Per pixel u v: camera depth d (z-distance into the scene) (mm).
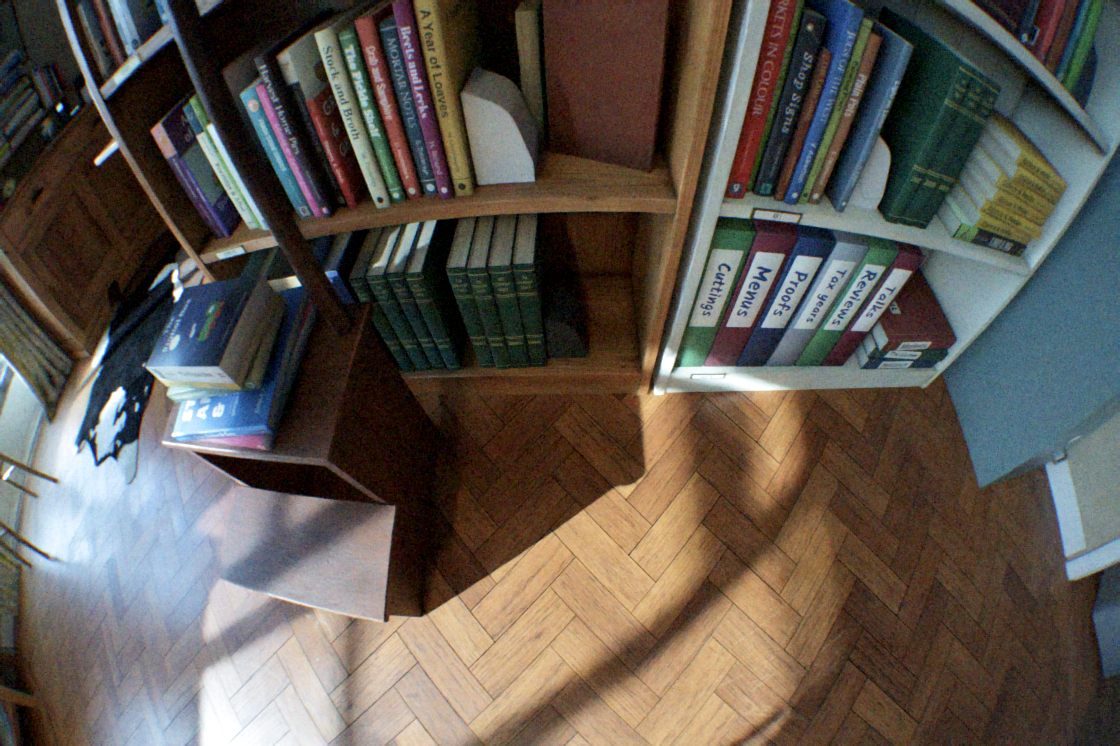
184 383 363
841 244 559
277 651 626
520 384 894
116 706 404
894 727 529
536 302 699
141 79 264
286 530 566
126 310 1152
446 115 410
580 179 521
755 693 617
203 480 802
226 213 490
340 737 556
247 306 372
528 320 737
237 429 386
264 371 404
